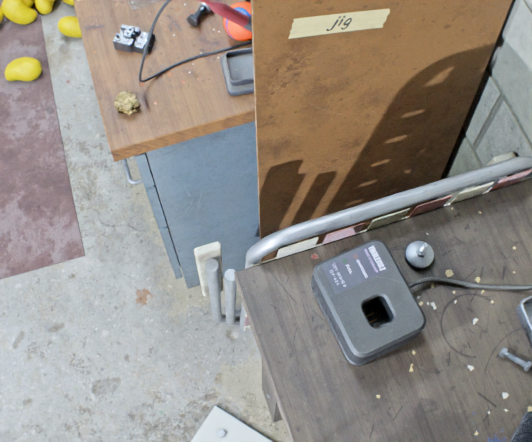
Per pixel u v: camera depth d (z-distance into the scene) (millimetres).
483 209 977
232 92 1088
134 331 1724
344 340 854
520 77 1094
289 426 858
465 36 1055
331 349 898
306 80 1032
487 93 1225
